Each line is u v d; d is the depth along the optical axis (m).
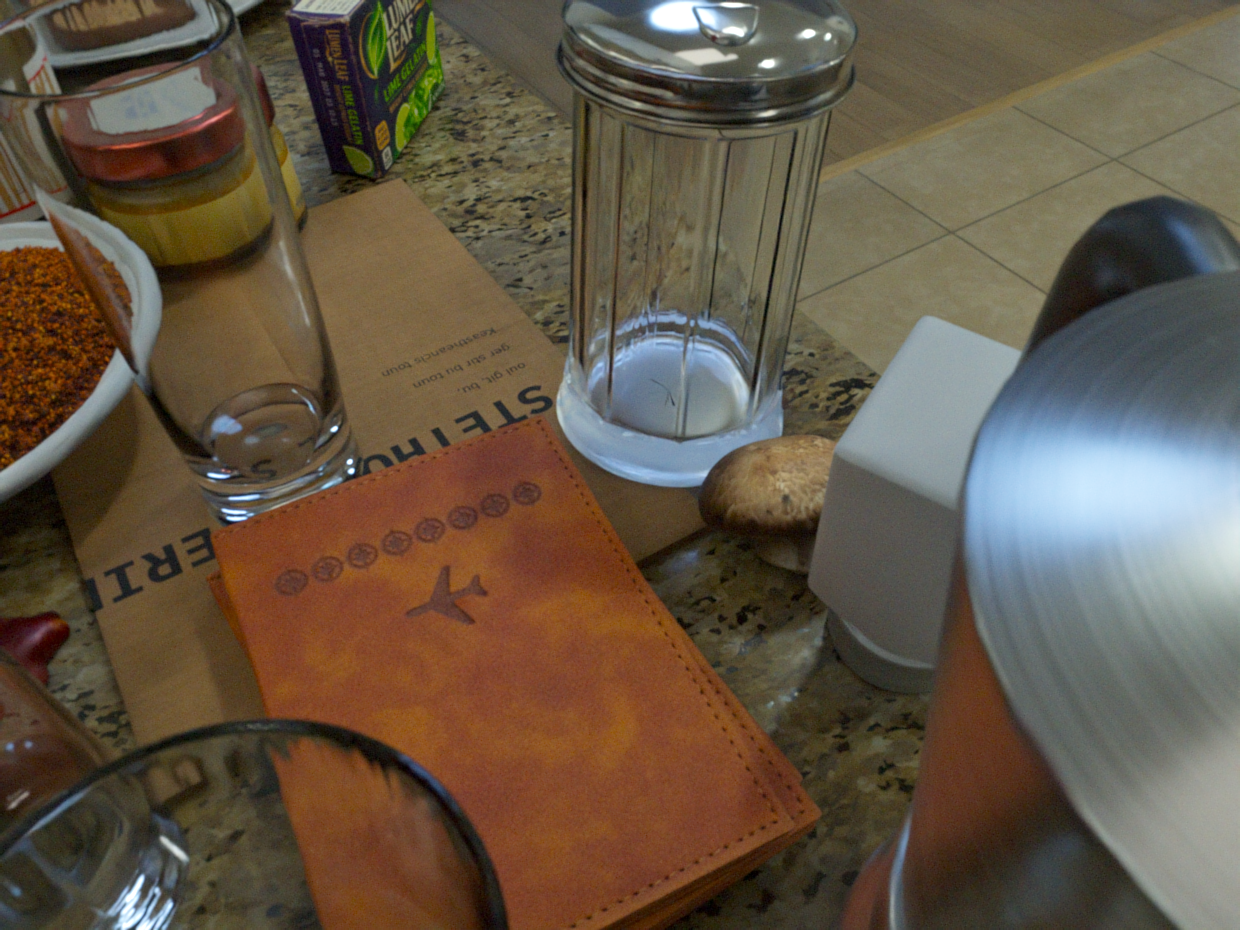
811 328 0.377
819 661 0.280
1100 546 0.086
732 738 0.242
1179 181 2.067
